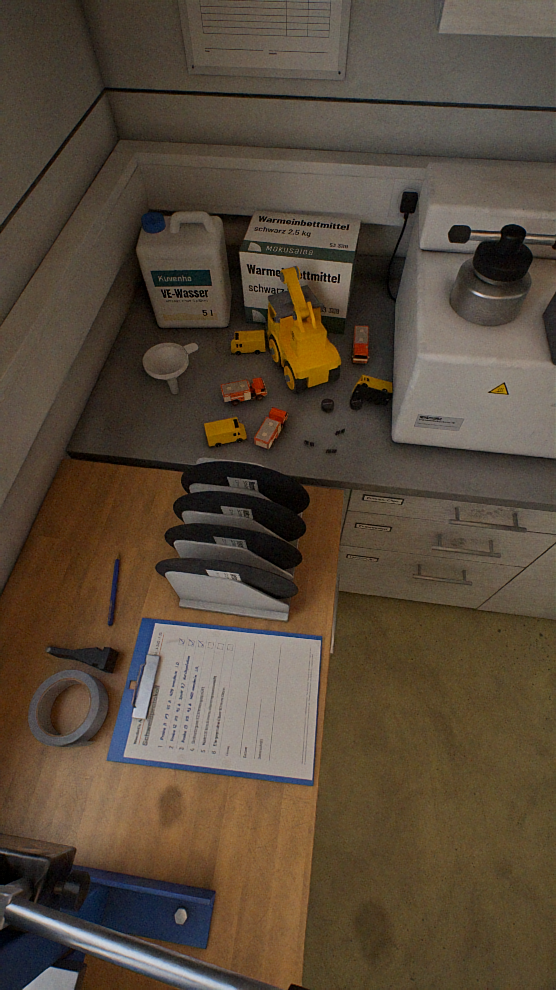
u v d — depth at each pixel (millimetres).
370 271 1310
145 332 1227
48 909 392
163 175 1122
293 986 316
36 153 842
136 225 1138
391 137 1044
